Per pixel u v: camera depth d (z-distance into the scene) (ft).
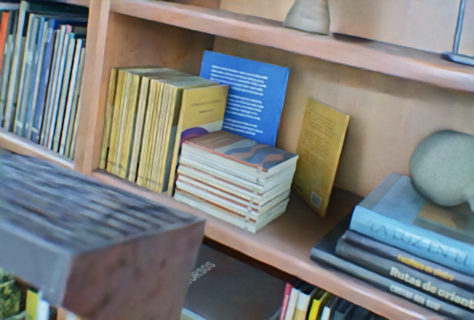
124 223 0.960
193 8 3.125
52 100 3.378
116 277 0.834
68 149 3.327
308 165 3.284
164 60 3.528
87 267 0.743
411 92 3.326
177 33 3.573
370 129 3.494
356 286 2.374
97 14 2.911
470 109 3.162
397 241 2.311
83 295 0.752
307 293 2.635
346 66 3.521
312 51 2.324
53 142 3.412
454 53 2.366
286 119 3.803
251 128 3.542
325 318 2.568
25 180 1.063
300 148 3.400
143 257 0.909
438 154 2.529
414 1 3.245
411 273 2.300
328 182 3.049
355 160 3.575
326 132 3.113
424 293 2.286
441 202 2.601
